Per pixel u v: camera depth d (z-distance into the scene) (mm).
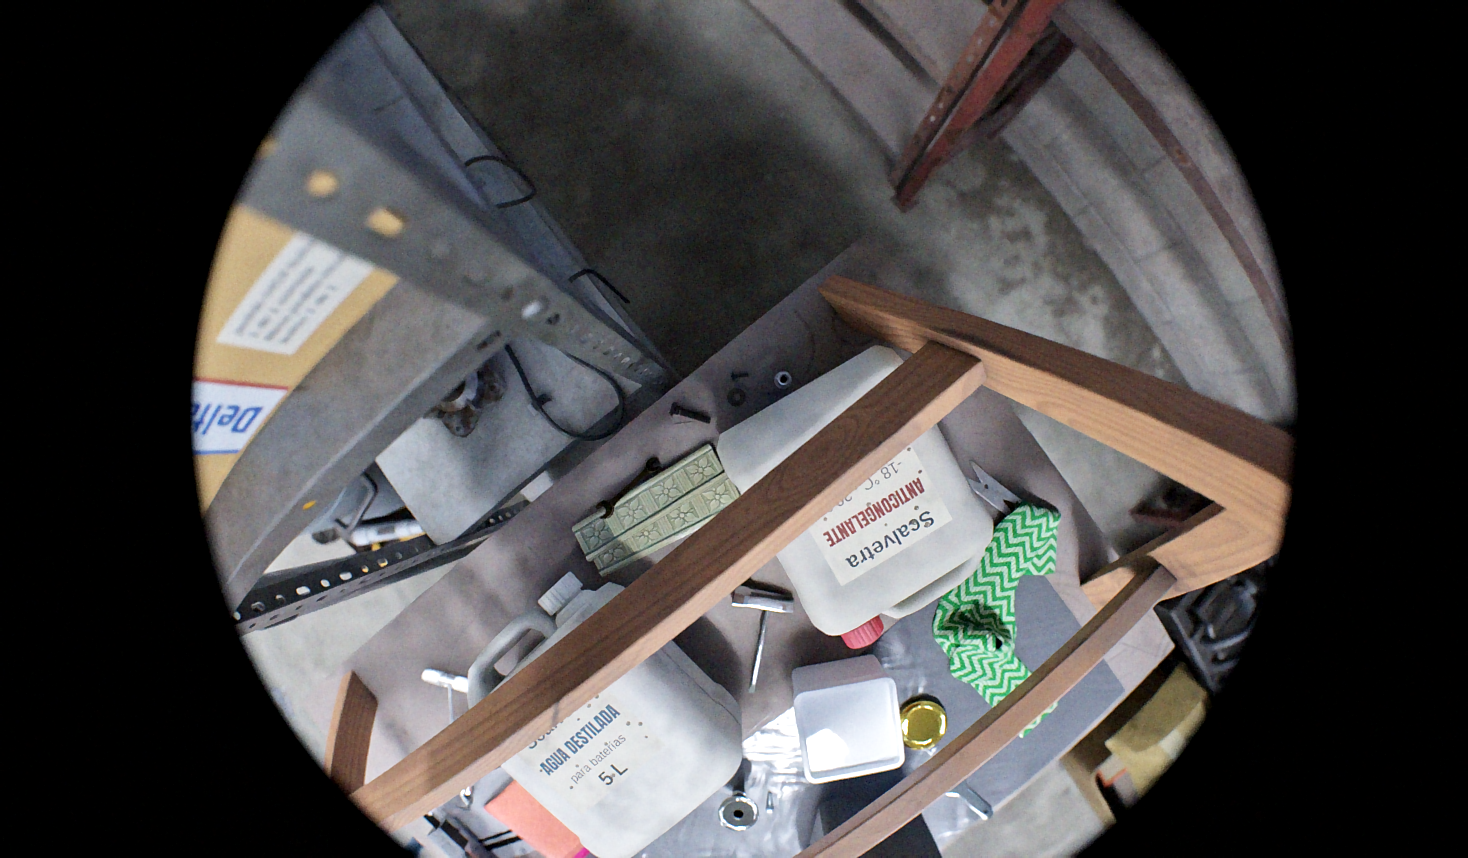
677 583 393
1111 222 1246
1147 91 593
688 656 589
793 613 592
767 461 469
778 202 1362
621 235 1354
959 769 374
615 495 595
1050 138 1232
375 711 568
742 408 600
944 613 588
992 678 586
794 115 1372
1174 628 1029
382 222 202
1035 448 602
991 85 822
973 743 379
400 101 244
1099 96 1017
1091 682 591
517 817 557
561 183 1358
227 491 236
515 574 591
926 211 1365
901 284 608
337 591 418
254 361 199
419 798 364
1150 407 256
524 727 368
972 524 468
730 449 475
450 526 621
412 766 400
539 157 1361
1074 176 1251
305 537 1315
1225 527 284
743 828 536
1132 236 1213
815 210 1362
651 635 373
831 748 520
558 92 1368
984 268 1361
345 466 251
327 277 201
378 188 128
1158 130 612
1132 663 593
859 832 375
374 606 1311
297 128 93
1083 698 590
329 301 213
